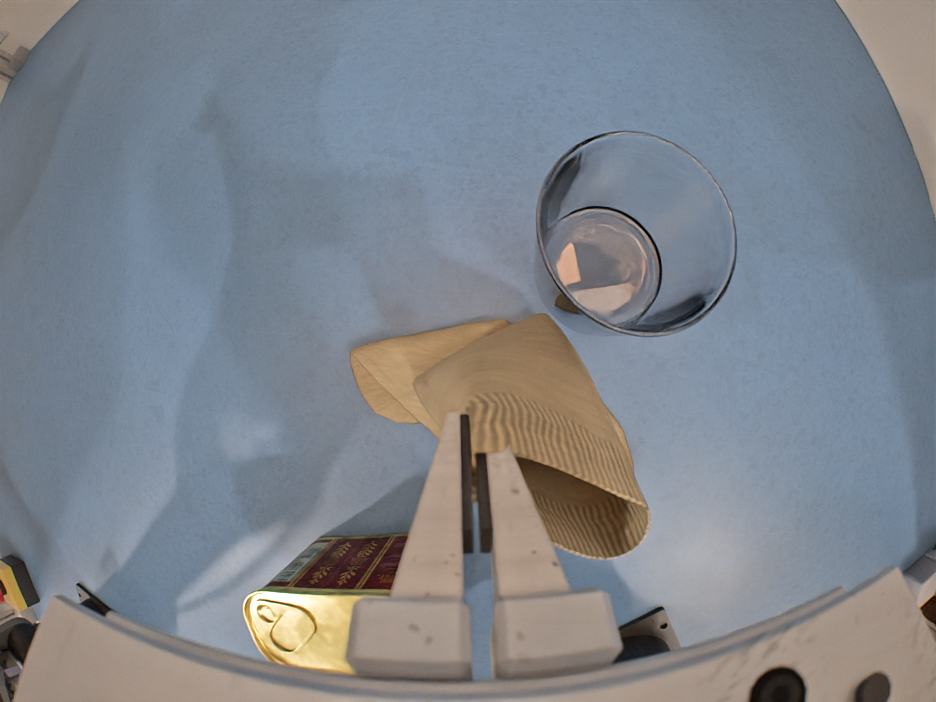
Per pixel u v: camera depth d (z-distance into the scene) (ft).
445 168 0.831
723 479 0.770
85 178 0.944
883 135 0.722
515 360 0.454
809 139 0.754
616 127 0.801
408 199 0.836
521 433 0.302
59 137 0.981
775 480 0.757
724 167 0.778
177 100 0.908
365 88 0.851
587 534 0.390
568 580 0.795
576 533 0.381
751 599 0.751
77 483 0.928
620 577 0.785
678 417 0.782
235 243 0.872
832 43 0.735
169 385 0.885
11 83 1.122
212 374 0.872
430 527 0.218
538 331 0.647
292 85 0.869
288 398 0.853
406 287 0.833
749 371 0.769
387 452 0.832
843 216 0.744
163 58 0.925
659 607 0.770
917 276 0.712
